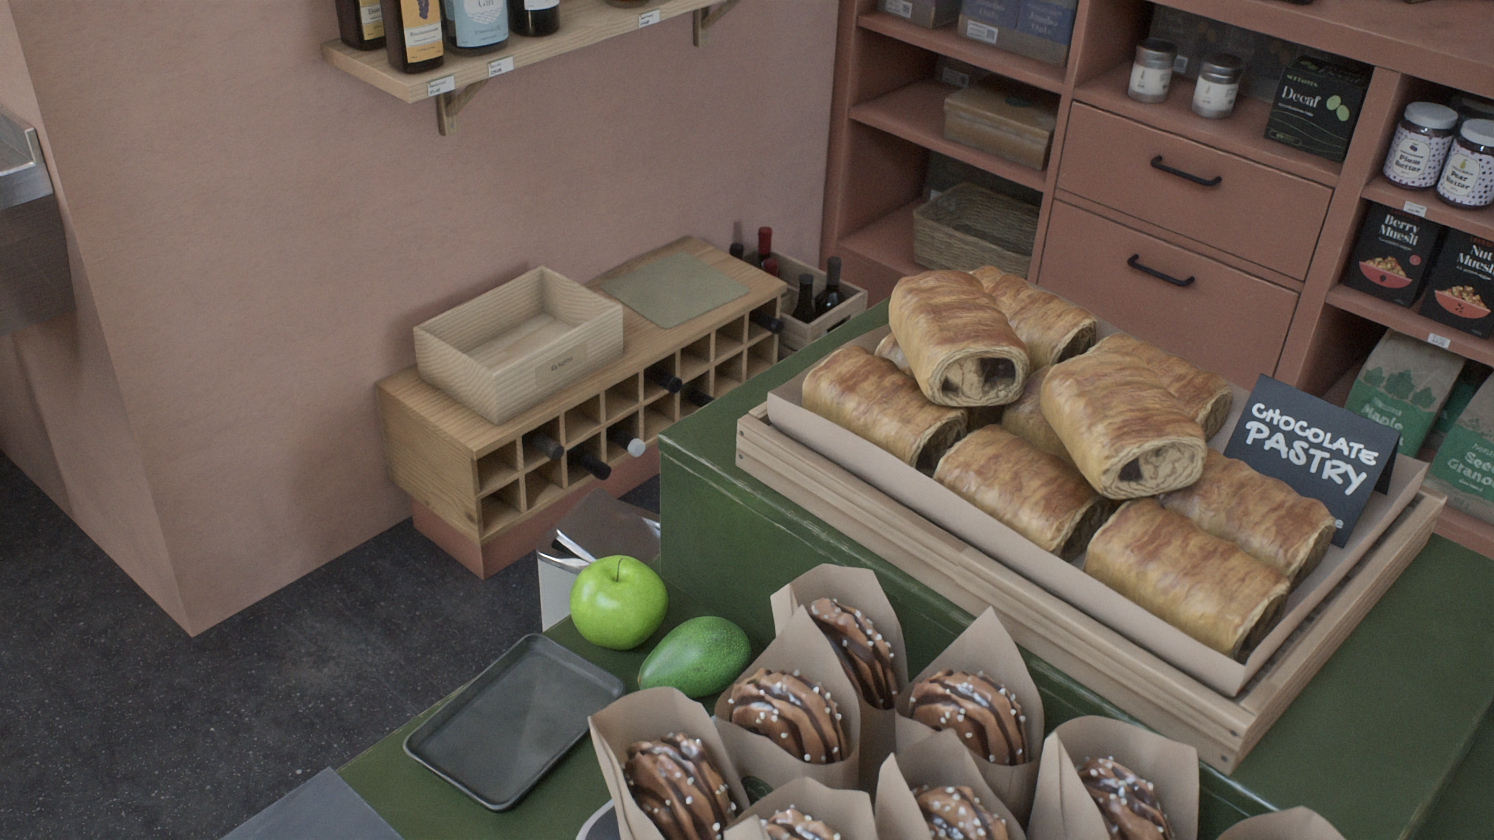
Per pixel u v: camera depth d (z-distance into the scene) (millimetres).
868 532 926
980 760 794
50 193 1808
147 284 1939
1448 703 838
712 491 1020
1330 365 2657
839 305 2786
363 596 2376
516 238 2453
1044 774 772
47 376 2219
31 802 1999
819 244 3214
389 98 2115
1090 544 833
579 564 1995
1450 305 2296
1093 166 2612
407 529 2524
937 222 3273
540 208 2466
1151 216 2571
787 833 731
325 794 931
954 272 981
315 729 2131
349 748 2103
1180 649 791
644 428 2592
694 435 1034
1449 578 933
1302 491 913
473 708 996
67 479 2412
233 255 2025
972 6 2738
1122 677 812
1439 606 909
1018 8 2681
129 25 1761
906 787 728
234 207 1991
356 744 2109
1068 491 864
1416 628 891
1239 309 2525
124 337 1947
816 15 2832
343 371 2281
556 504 2483
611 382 2382
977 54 2697
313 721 2144
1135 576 812
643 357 2431
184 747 2092
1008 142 2770
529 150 2384
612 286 2624
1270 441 925
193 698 2173
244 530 2267
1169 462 844
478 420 2259
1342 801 773
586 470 2433
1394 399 2452
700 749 785
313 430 2287
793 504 972
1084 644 823
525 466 2329
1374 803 773
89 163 1799
